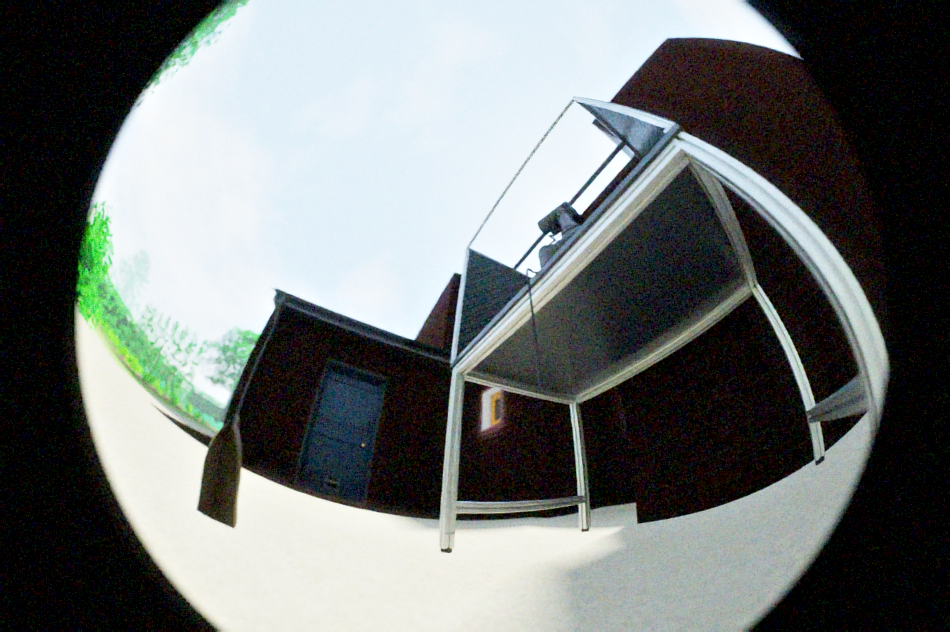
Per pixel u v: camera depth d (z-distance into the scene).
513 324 0.892
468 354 1.104
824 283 0.102
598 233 0.582
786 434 0.395
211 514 0.197
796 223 0.140
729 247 0.585
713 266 0.660
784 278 0.562
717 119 0.889
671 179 0.432
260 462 2.068
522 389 1.311
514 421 2.948
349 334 3.781
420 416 3.762
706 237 0.579
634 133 0.799
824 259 0.092
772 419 0.491
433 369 4.368
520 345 1.060
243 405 2.309
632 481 1.989
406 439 3.434
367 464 3.086
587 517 1.022
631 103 1.884
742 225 0.812
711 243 0.591
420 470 3.253
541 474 2.191
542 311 0.890
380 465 3.009
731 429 0.669
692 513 0.636
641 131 0.683
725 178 0.272
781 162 0.479
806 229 0.120
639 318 0.901
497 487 2.692
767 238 0.659
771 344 0.597
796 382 0.387
